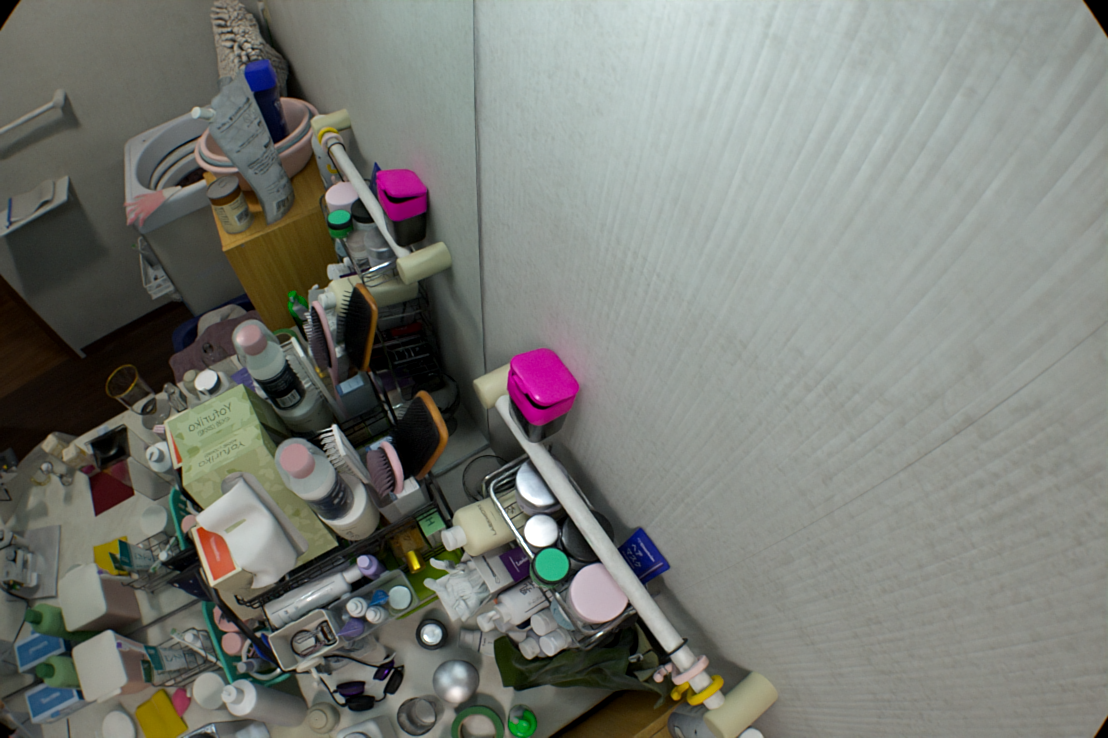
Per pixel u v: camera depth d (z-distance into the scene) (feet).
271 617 2.315
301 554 2.320
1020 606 0.624
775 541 1.197
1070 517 0.513
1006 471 0.593
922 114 0.506
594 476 2.120
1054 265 0.441
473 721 2.781
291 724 2.521
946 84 0.461
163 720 2.435
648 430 1.529
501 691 2.894
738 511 1.289
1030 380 0.519
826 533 1.015
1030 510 0.571
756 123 0.732
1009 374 0.545
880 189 0.608
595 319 1.501
